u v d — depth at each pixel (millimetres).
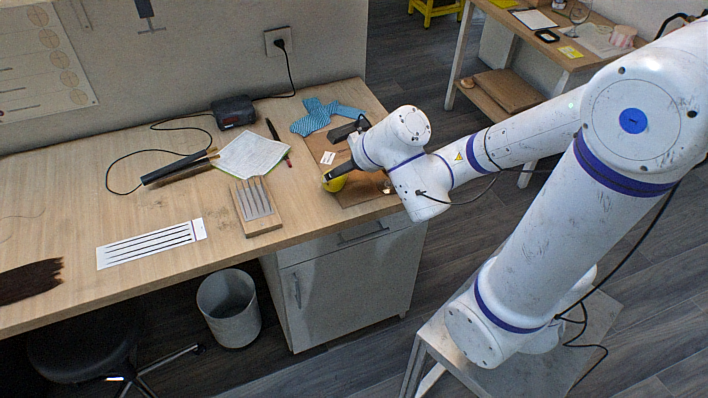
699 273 2176
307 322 1642
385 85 3273
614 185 551
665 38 493
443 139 2857
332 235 1330
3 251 1142
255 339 1900
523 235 730
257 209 1203
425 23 3825
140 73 1386
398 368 1850
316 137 1453
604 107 501
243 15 1386
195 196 1277
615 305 1229
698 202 2496
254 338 1895
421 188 988
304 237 1200
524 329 846
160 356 1879
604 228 606
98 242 1163
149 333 1948
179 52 1388
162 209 1242
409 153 989
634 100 470
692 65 435
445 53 3590
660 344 1927
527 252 726
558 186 628
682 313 2029
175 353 1781
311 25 1497
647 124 469
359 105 1581
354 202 1259
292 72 1593
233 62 1480
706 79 429
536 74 2836
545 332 1088
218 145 1429
